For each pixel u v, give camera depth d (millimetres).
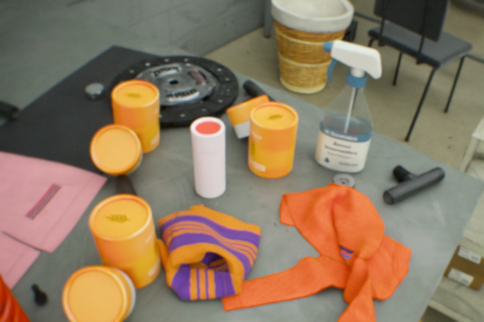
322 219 716
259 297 623
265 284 639
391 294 650
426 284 674
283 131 734
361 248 649
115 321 514
